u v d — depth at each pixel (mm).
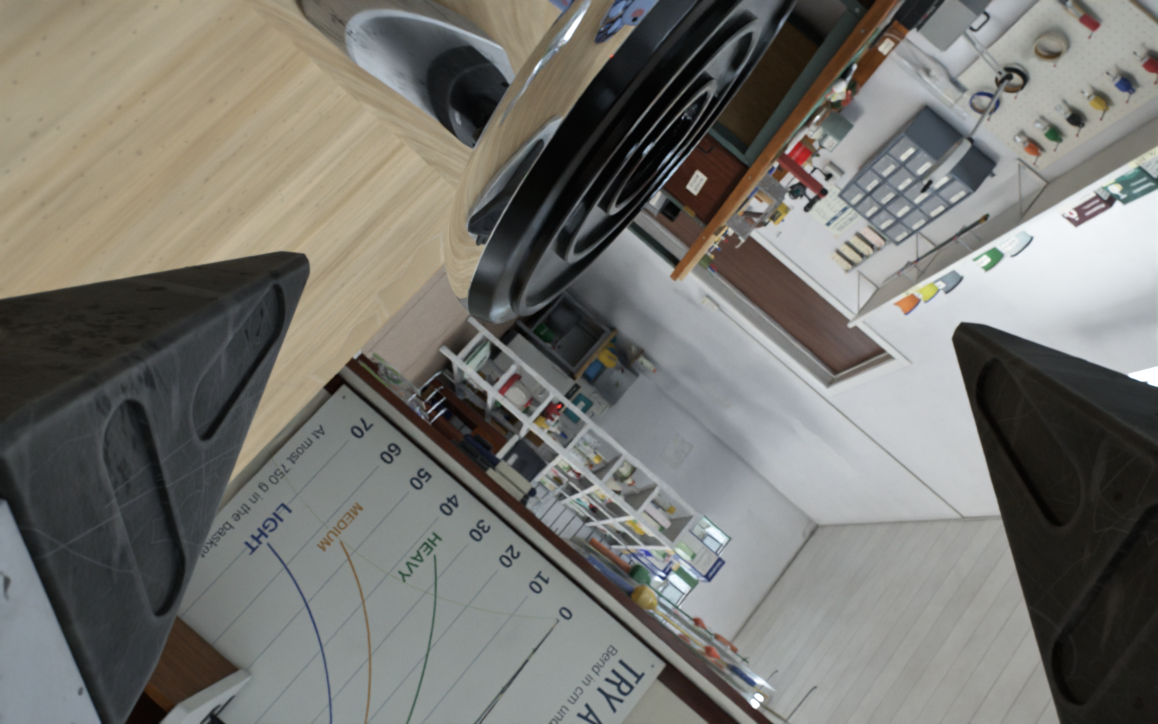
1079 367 94
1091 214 2651
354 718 1941
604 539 7458
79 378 62
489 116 104
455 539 2050
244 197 250
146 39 173
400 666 1976
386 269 408
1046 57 2506
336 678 1952
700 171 3185
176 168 212
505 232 96
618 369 7363
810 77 2399
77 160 182
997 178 3053
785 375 5678
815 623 6271
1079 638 80
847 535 7018
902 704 4556
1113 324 3231
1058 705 81
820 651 5859
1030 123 2749
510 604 2038
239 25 193
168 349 73
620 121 90
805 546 7689
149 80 182
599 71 85
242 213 255
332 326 403
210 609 1944
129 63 174
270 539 1992
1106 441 78
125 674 72
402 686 1968
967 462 4890
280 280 99
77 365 64
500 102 94
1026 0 2453
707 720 2060
